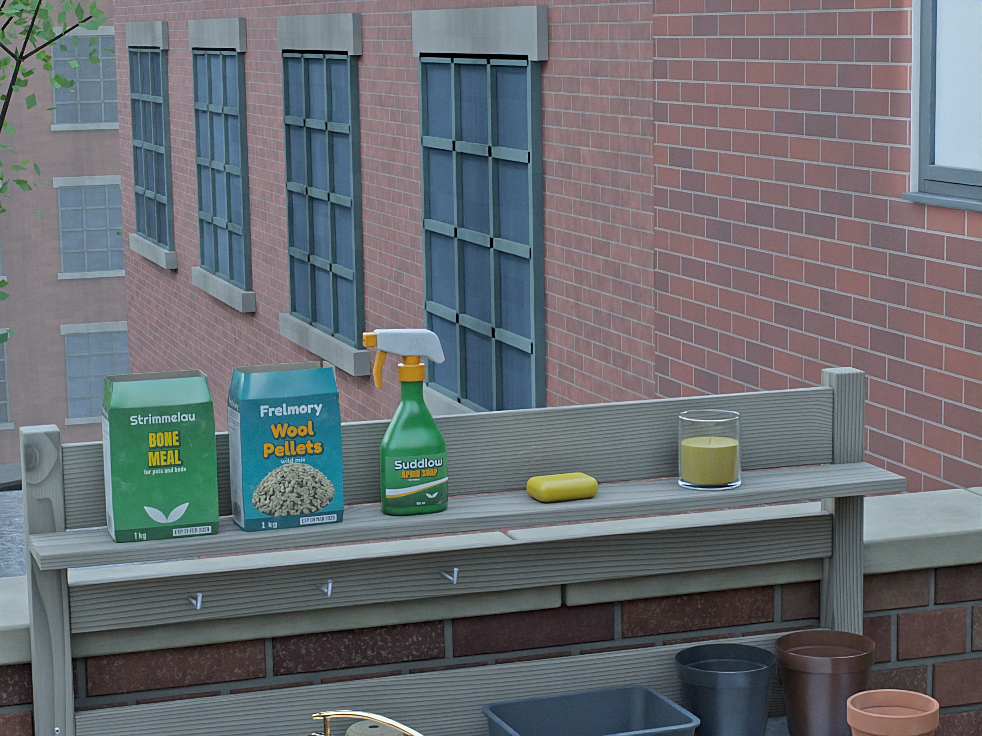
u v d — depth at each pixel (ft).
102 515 8.594
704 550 9.438
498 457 9.079
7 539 64.806
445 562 9.072
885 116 22.408
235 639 8.941
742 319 26.058
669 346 28.251
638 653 9.388
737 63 25.720
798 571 9.707
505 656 9.418
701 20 26.620
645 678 9.414
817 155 23.916
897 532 9.934
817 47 23.748
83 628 8.634
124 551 8.240
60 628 8.585
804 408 9.491
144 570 9.487
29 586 8.581
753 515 10.327
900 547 9.852
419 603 9.167
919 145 21.951
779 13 24.576
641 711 9.182
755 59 25.247
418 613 9.172
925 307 21.884
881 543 9.818
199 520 8.401
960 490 10.788
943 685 10.106
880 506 10.468
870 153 22.764
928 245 21.746
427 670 9.295
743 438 9.420
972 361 21.089
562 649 9.498
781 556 9.559
